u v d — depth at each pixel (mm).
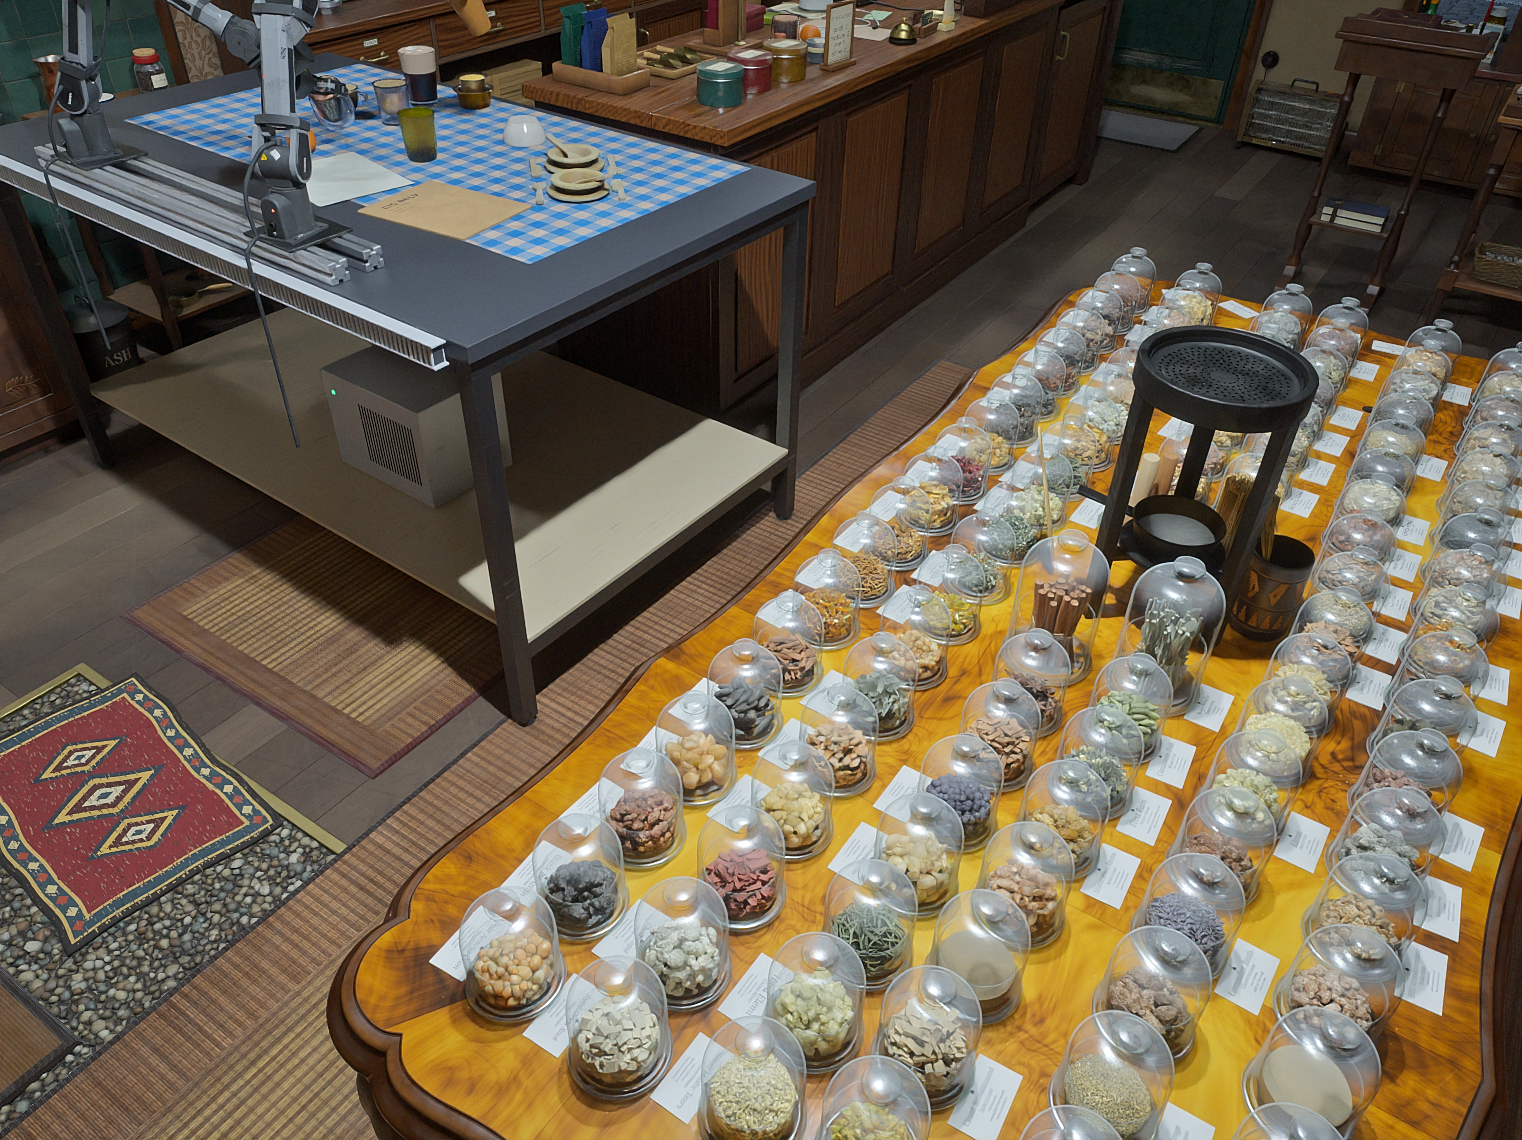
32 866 2086
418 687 2490
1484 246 3934
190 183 2282
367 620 2664
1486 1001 1098
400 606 2707
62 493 3058
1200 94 5957
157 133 2653
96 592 2731
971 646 1488
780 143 3024
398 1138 1167
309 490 2686
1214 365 1358
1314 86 5611
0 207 2692
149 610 2675
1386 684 1446
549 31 4327
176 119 2737
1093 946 1133
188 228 2200
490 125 2755
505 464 2775
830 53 3164
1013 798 1284
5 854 2108
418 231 2214
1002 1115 995
